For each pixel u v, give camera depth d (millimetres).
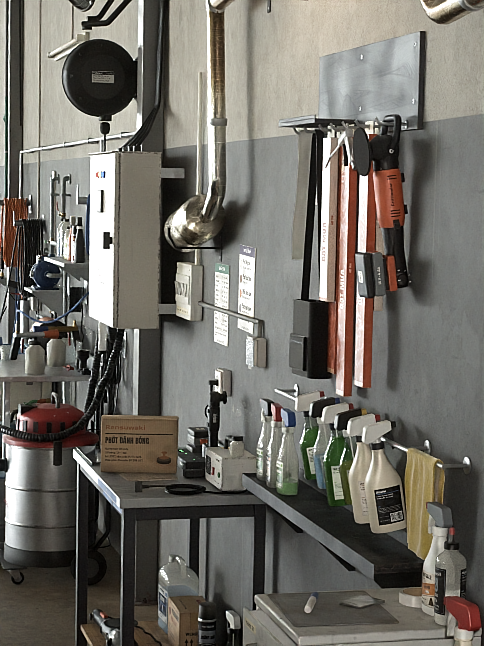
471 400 3645
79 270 8643
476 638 3488
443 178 3808
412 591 3719
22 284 10914
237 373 5723
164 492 5230
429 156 3896
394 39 4091
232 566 5800
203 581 6247
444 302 3803
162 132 6954
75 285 9447
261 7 5396
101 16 7310
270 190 5292
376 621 3501
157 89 6877
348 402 4505
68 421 7415
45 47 10708
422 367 3944
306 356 4551
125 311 6523
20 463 7388
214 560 6069
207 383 6175
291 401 5058
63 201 9630
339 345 4412
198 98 6216
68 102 9700
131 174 6481
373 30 4293
